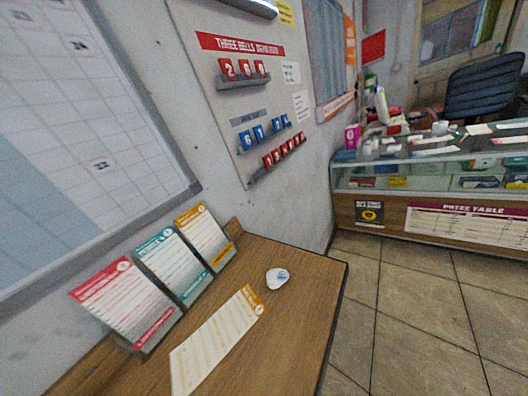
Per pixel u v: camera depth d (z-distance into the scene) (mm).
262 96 613
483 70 1560
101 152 274
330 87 1259
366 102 3028
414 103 4871
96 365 282
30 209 222
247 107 553
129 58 309
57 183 239
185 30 379
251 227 615
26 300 222
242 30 518
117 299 289
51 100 231
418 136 1176
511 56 1442
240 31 511
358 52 2144
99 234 277
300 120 876
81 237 261
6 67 203
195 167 425
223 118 477
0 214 205
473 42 4127
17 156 213
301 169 938
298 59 823
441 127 1088
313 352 237
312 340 249
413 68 2675
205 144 445
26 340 234
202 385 245
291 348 249
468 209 940
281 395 211
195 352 286
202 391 239
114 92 283
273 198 723
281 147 679
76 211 255
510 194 813
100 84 269
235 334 290
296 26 790
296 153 878
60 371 261
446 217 1025
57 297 255
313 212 1128
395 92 2958
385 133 1395
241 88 527
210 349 283
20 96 212
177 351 294
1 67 201
